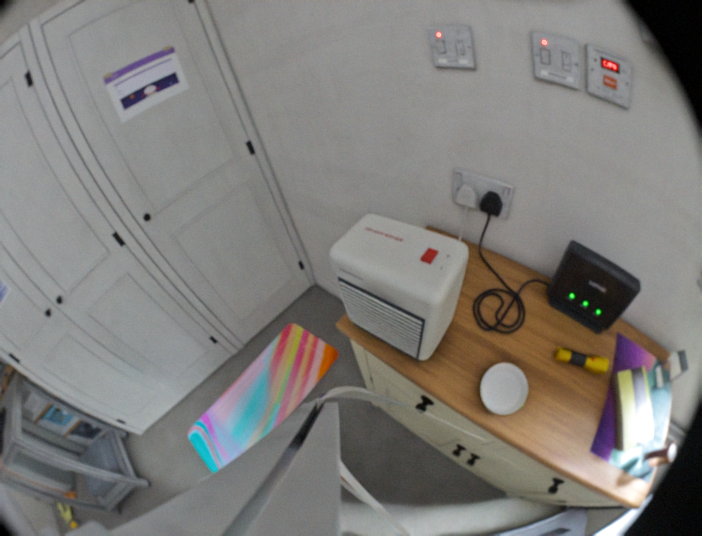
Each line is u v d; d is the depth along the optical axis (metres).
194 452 1.036
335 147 0.745
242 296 1.350
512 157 0.362
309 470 0.056
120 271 0.840
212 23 0.629
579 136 0.219
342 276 0.388
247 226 1.202
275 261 1.414
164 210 0.892
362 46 0.422
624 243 0.219
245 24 0.563
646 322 0.191
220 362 1.418
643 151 0.111
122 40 0.450
